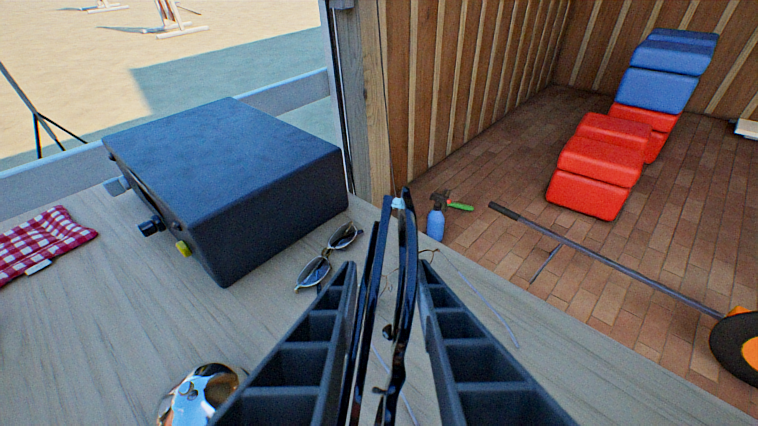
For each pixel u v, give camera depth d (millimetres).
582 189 1536
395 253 454
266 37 4692
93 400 319
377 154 1338
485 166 1970
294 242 474
